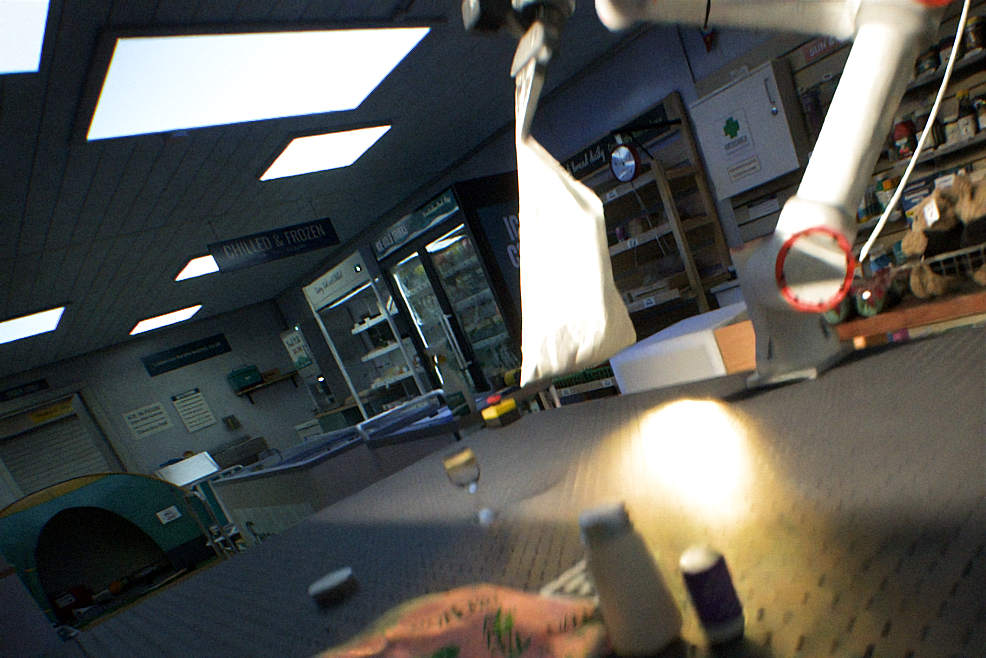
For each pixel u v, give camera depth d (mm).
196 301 6805
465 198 4529
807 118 3590
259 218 4806
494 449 1600
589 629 572
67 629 4665
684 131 4000
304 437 8223
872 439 774
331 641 789
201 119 2920
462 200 4513
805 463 779
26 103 2305
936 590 461
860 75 954
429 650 599
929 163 3221
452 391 2404
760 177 3718
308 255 6752
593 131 4456
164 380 7643
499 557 855
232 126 3087
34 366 6778
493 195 4681
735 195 3952
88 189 3203
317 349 7186
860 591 494
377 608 840
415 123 4104
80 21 2003
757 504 717
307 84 2990
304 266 7234
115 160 3008
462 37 3158
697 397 1328
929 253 1645
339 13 2534
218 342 8031
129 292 5401
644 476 960
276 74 2787
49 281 4318
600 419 1474
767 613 512
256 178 3893
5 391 6689
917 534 540
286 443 8533
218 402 8017
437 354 2384
